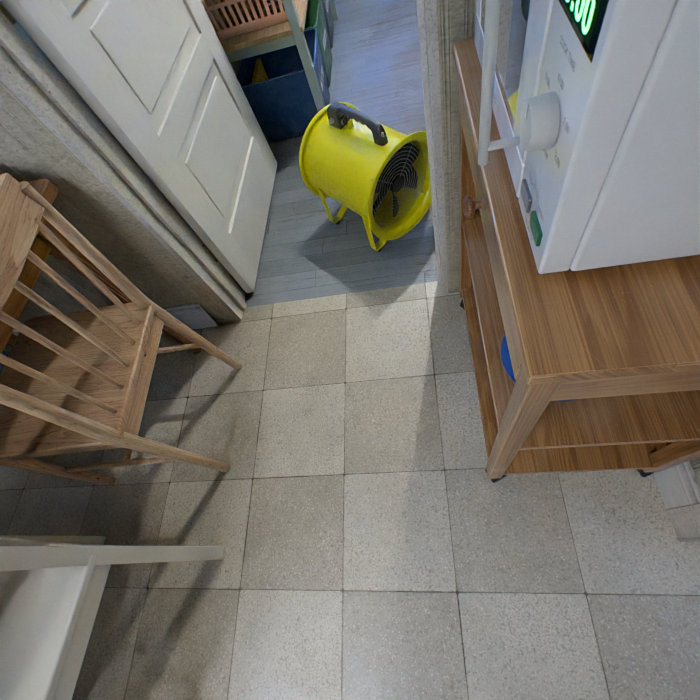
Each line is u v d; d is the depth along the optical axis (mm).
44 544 812
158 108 1129
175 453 1062
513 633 933
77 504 1346
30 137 861
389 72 2137
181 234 1214
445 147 892
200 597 1123
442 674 927
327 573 1079
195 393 1450
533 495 1056
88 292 1385
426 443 1182
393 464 1175
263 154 1801
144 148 1045
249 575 1121
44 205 756
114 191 994
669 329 375
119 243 1164
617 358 373
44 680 692
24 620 748
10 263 665
